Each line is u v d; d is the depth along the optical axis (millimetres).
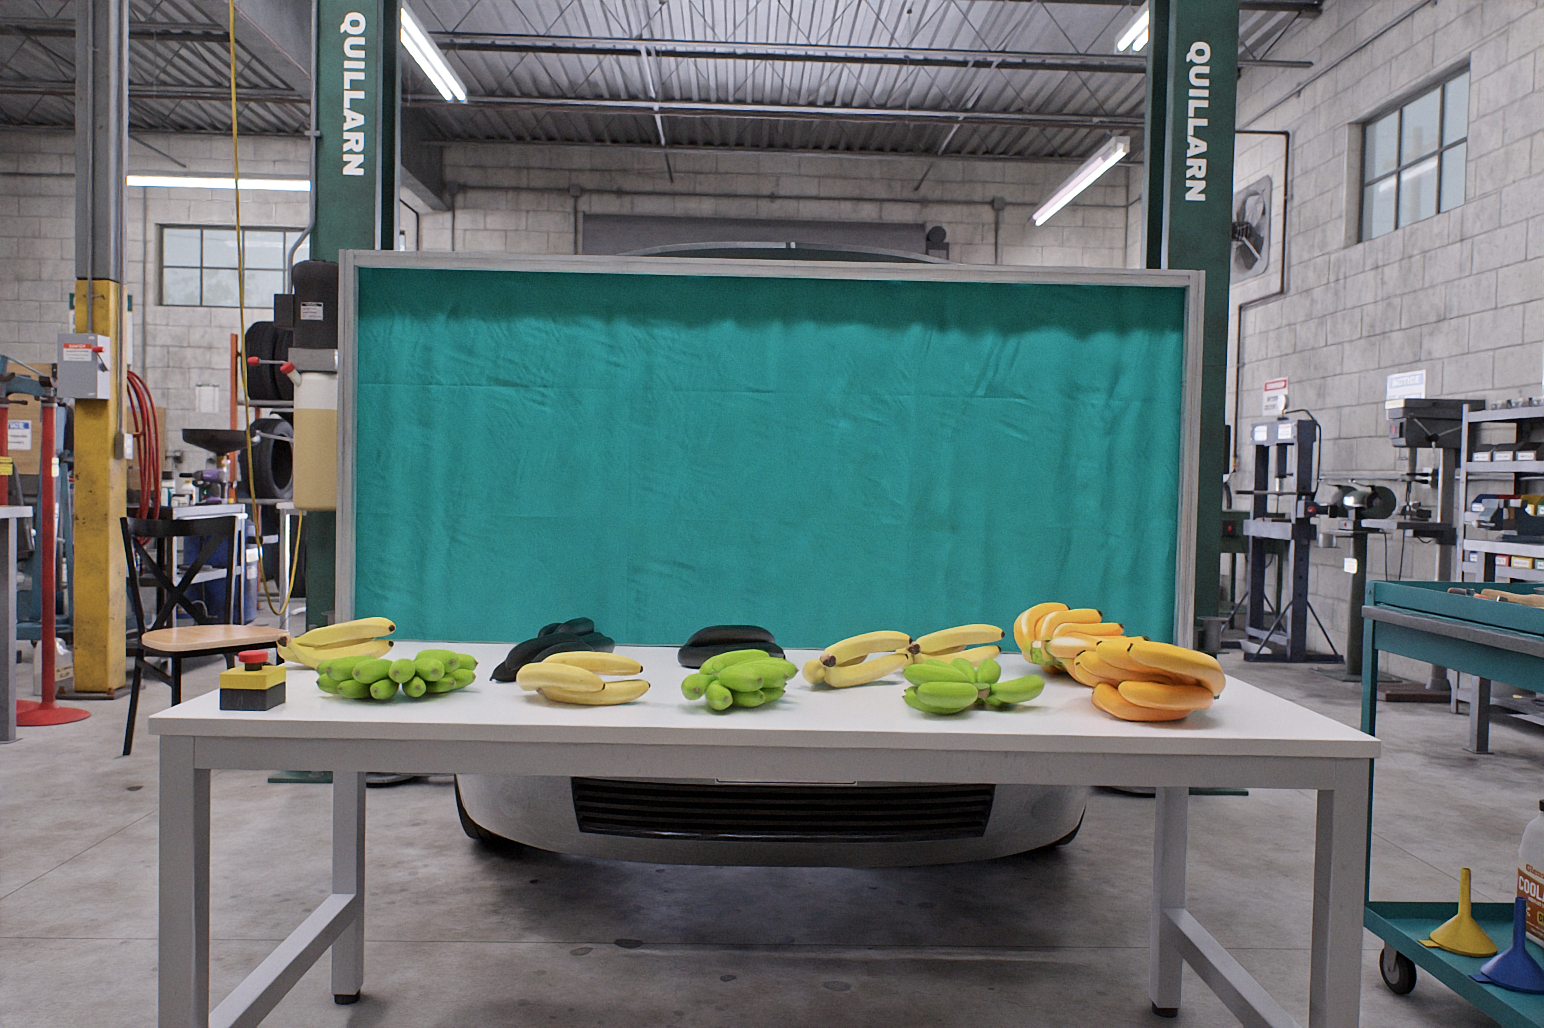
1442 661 2163
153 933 2549
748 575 2287
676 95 9474
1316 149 7432
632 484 2279
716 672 1765
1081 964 2493
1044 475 2279
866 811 2430
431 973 2377
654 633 2284
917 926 2685
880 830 2460
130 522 4151
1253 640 7358
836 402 2271
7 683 4230
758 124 10326
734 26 8039
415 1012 2205
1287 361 7765
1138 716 1648
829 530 2278
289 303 3639
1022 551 2287
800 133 10568
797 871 3042
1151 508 2291
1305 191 7564
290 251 3681
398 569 2274
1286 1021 1778
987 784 2471
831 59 8533
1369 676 2408
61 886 2818
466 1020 2178
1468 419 5356
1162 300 2277
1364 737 1588
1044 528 2282
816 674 1832
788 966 2450
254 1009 1774
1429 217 6199
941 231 10588
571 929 2622
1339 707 5496
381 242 4091
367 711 1614
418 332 2263
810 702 1749
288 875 2928
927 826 2484
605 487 2277
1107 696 1669
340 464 2227
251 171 10783
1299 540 6842
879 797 2434
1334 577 7098
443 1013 2204
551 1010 2226
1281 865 3176
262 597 7936
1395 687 5834
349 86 3804
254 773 3891
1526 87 5448
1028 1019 2232
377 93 3818
